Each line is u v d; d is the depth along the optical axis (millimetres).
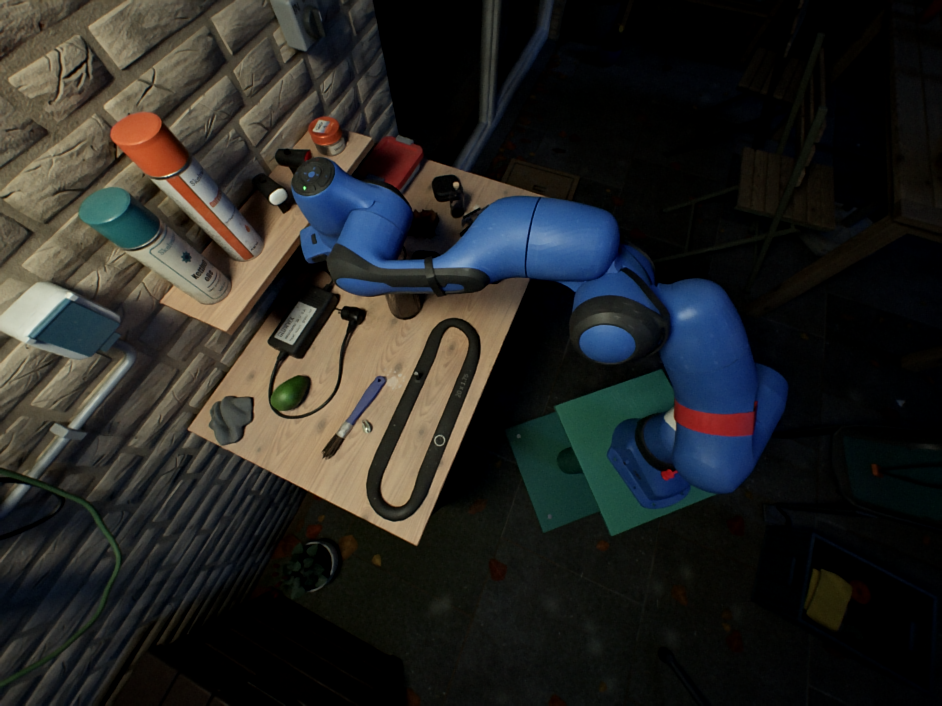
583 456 891
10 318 432
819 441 1551
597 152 2238
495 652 1275
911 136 1224
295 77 694
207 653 903
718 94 2446
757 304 1718
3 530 521
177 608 969
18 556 554
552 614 1317
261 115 656
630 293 432
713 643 1281
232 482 987
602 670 1254
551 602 1332
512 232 439
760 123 1821
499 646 1282
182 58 510
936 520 1134
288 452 717
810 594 1267
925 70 1362
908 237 1967
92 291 514
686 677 1245
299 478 698
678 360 480
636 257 483
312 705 893
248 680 875
